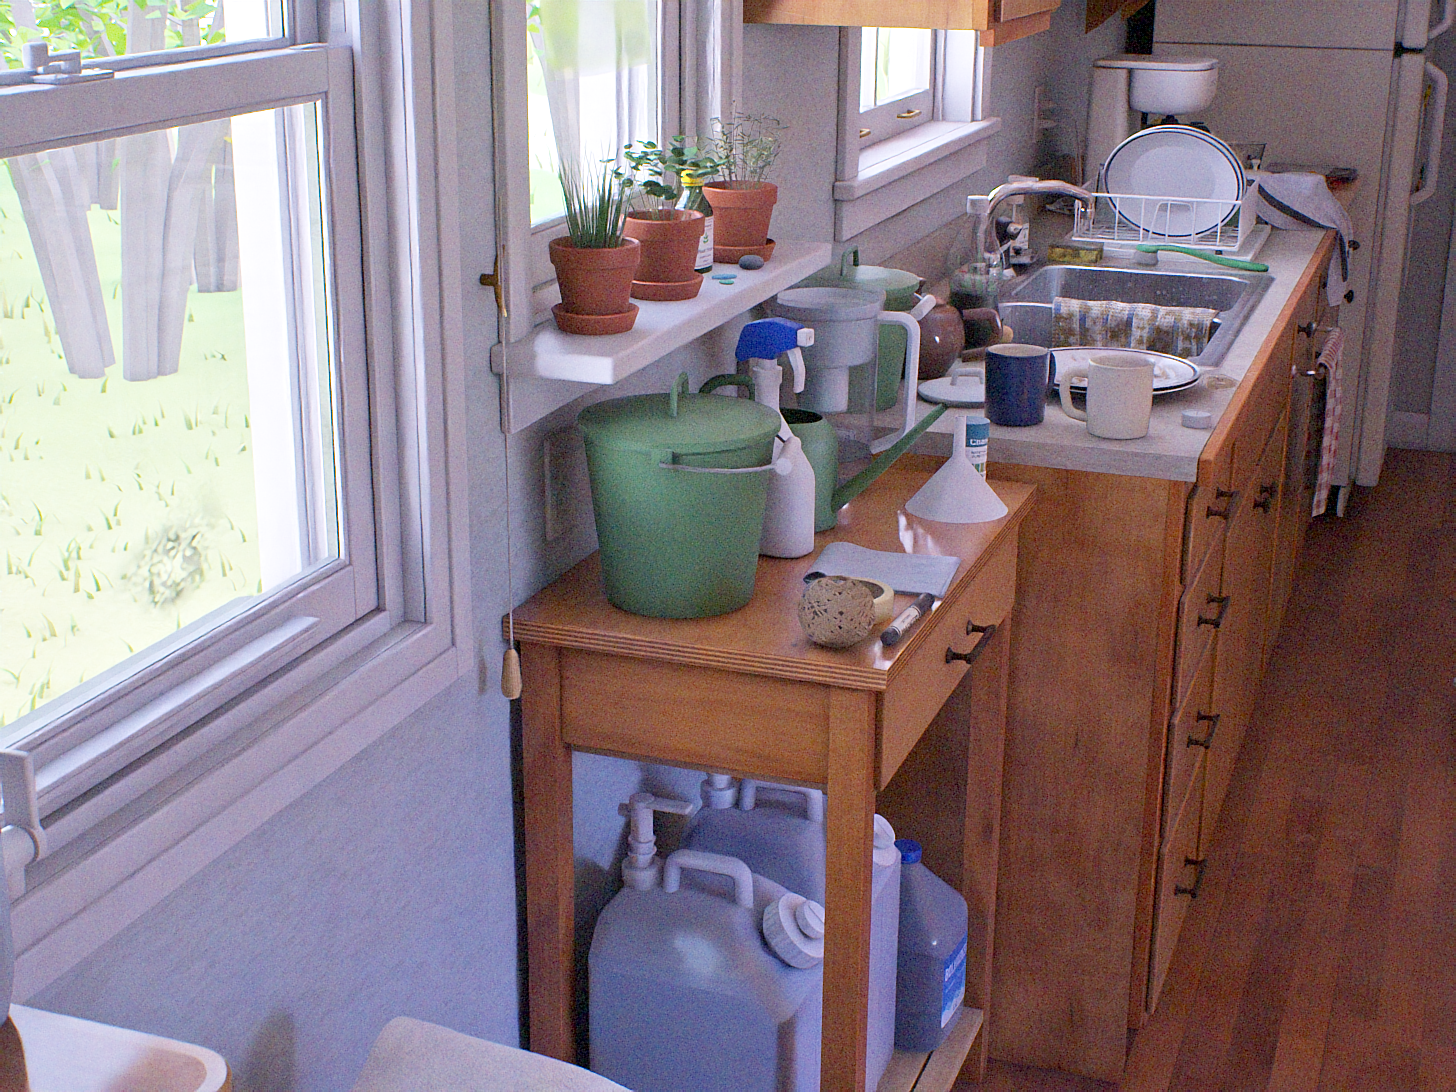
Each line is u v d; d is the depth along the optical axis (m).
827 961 2.167
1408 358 6.059
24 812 1.230
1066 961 2.865
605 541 2.175
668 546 2.130
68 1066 1.057
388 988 2.024
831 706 2.078
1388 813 3.734
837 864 2.128
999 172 4.135
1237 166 3.895
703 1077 2.273
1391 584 4.945
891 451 2.403
